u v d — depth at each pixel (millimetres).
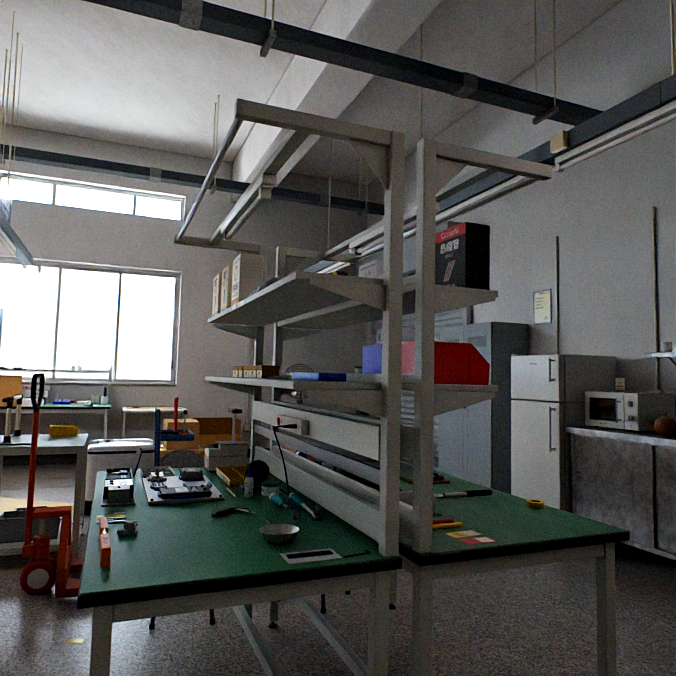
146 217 7836
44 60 5727
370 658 1402
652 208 4232
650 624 2827
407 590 3203
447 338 5942
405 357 1587
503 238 5889
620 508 3708
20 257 6048
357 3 4055
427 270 1493
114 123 7144
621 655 2498
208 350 8046
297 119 1382
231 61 5664
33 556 3051
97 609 1153
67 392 7306
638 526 3576
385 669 1391
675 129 4113
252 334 2781
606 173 4679
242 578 1241
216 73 5897
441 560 1439
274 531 1548
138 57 5632
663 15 4256
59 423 7247
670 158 4138
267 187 1762
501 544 1525
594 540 1642
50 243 7345
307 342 8638
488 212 6153
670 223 4110
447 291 1534
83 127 7283
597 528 1717
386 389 1431
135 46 5443
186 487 2038
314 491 1914
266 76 5932
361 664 1972
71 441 3744
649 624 2827
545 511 1925
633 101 2532
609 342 4560
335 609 2918
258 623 2732
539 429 4325
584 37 4985
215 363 8072
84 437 3986
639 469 3591
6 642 2482
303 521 1716
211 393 8022
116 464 4706
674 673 2353
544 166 1683
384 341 1456
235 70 5830
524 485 4447
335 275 1433
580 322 4855
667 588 3332
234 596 1266
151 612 1197
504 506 1987
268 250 8493
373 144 1475
